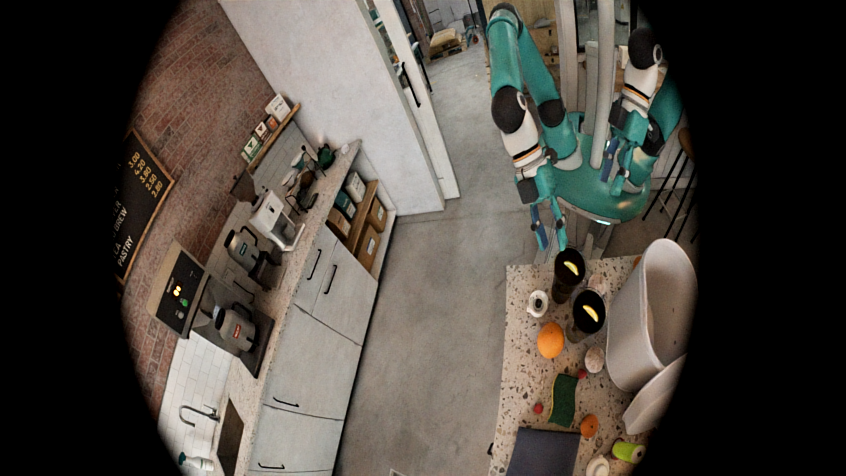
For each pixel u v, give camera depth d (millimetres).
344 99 1502
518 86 308
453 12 5653
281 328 1018
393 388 1466
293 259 1285
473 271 1668
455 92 3397
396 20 1101
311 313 1252
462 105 3055
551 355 412
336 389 1351
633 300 275
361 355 1732
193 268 657
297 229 1398
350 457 1273
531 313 515
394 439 1249
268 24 1065
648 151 346
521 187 342
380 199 2240
